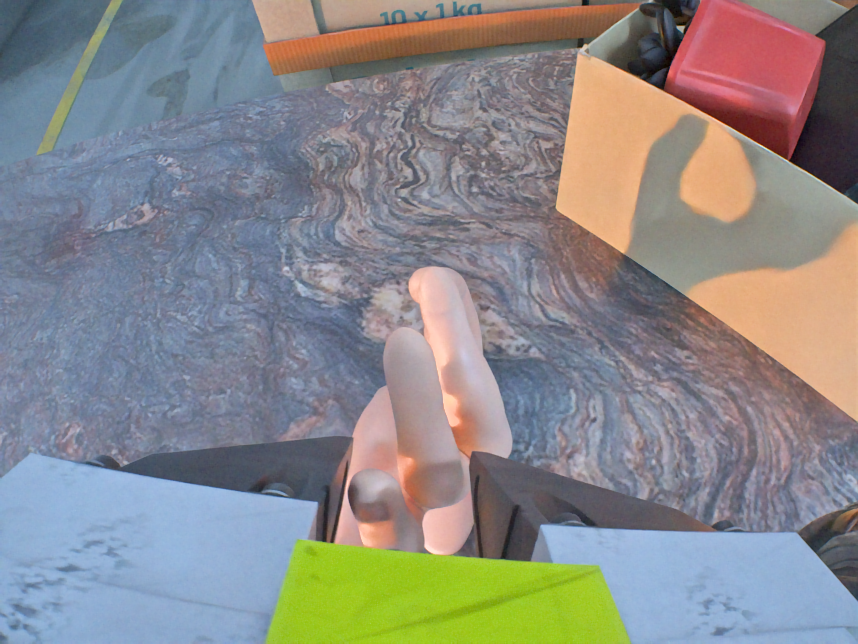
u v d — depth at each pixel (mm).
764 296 240
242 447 103
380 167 357
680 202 244
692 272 269
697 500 232
